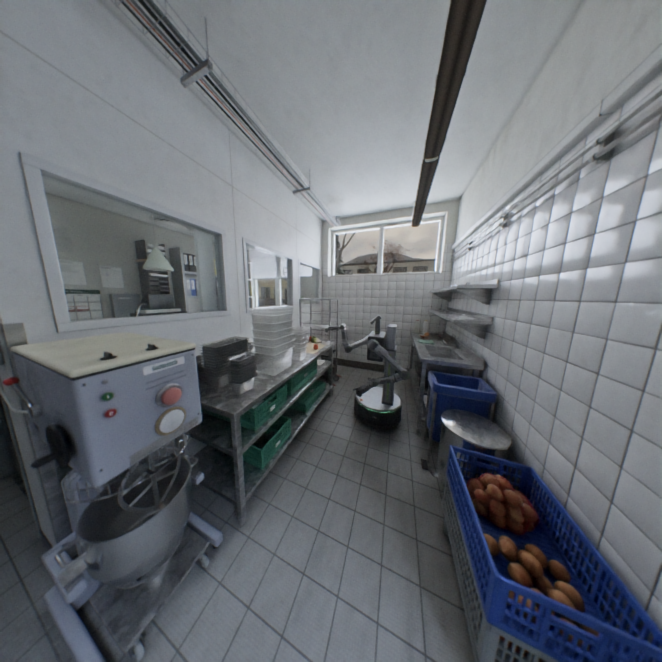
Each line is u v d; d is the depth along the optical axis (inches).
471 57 45.93
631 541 24.40
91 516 31.66
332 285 151.06
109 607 31.92
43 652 30.17
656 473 22.59
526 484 40.46
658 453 22.54
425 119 62.04
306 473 61.17
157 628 32.46
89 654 28.38
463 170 86.62
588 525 29.63
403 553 42.32
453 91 39.81
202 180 58.78
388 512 50.35
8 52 29.47
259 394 48.98
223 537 44.76
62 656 29.86
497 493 35.77
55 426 22.88
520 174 53.76
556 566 29.19
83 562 27.71
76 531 27.87
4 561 40.35
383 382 75.48
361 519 48.69
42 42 32.09
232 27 41.25
